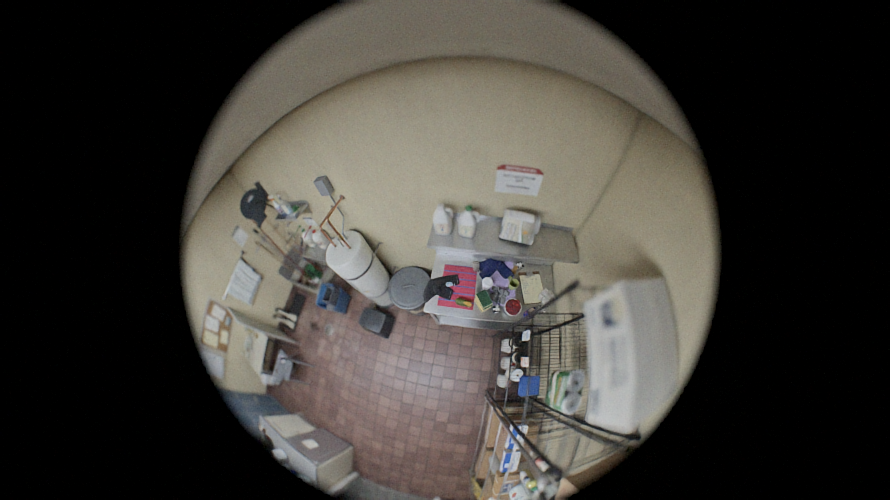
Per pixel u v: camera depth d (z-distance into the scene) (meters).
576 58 0.139
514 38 0.138
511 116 0.628
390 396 1.652
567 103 0.485
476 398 1.630
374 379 1.773
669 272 0.309
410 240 1.650
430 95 0.597
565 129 0.597
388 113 0.683
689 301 0.175
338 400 1.531
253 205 1.083
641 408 0.118
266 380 1.184
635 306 0.285
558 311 1.316
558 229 1.181
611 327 0.332
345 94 0.563
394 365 1.896
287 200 1.345
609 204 0.758
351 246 1.460
